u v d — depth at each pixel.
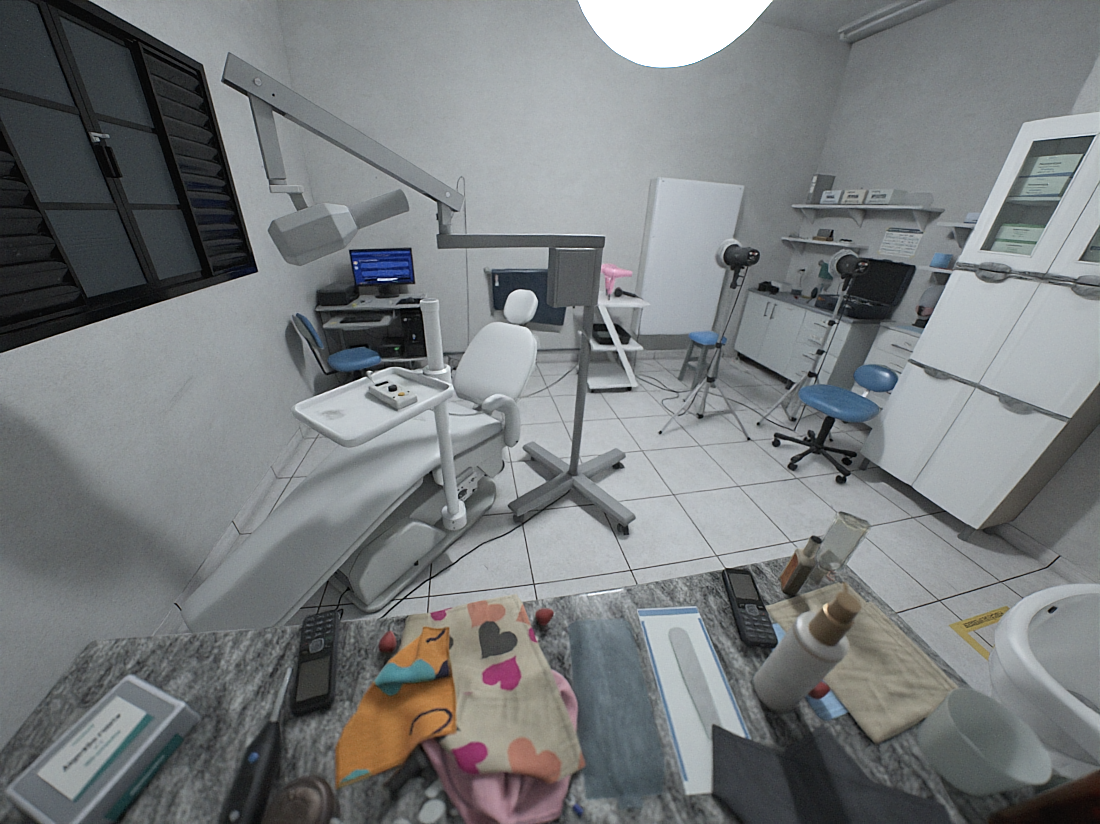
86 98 1.039
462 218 3.051
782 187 3.332
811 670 0.375
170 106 1.363
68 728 0.374
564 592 1.515
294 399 2.396
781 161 3.210
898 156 2.590
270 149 0.818
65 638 0.893
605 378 3.316
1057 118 1.260
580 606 0.564
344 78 2.438
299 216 0.891
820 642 0.369
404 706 0.426
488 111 2.695
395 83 2.507
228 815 0.306
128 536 1.124
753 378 3.653
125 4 1.119
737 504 2.005
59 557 0.904
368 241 3.010
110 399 1.096
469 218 3.060
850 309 2.725
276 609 1.077
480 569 1.607
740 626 0.521
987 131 2.054
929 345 1.825
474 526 1.833
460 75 2.550
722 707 0.435
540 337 3.708
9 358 0.818
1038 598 0.619
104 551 1.036
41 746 0.356
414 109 2.609
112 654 0.453
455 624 0.524
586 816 0.345
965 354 1.665
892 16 2.250
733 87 2.852
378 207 1.006
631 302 2.904
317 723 0.408
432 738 0.388
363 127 2.608
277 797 0.317
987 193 2.099
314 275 2.792
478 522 1.858
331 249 0.967
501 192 3.000
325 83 2.432
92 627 0.970
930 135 2.363
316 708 0.415
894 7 2.207
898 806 0.338
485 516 1.897
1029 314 1.423
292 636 0.500
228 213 1.755
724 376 3.672
